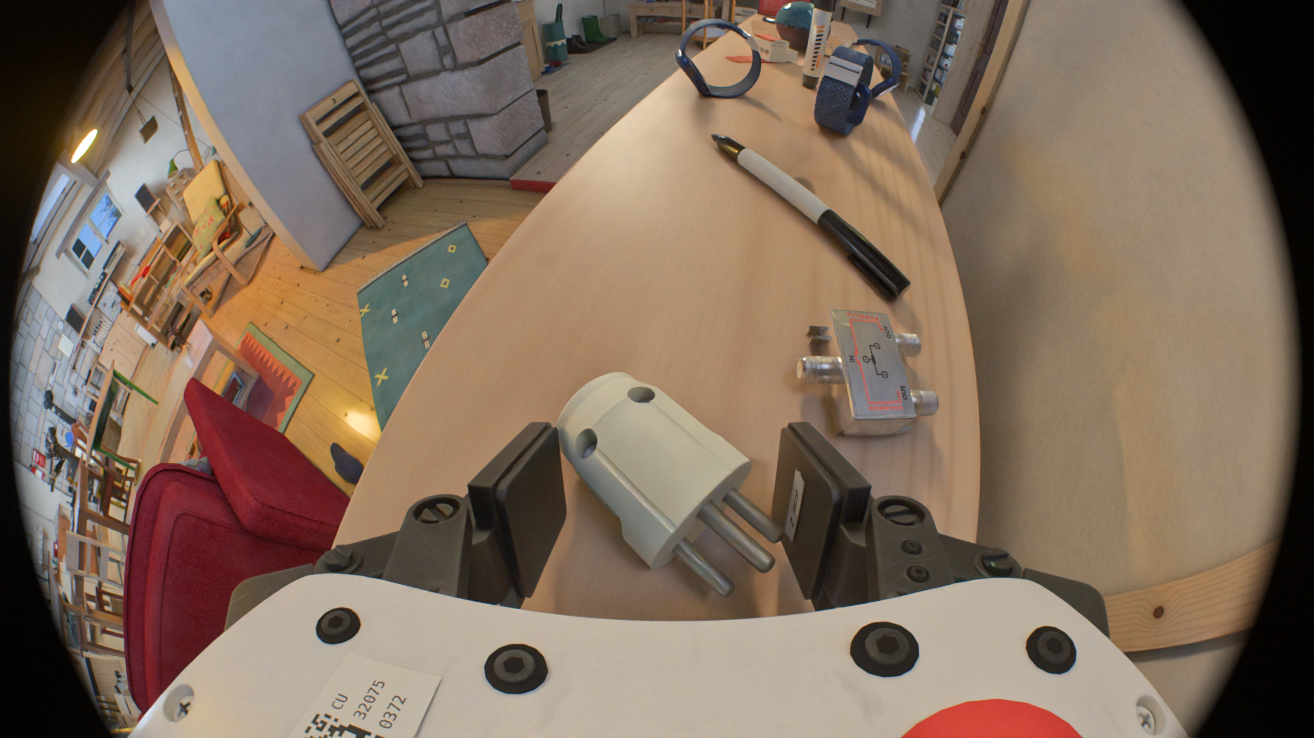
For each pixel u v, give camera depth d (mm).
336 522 677
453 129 1516
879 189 192
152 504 234
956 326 142
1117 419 252
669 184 189
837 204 182
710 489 79
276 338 1403
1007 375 580
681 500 78
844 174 198
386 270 1542
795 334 141
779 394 129
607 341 142
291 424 1155
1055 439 394
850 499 60
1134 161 163
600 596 100
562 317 148
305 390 1229
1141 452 190
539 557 80
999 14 1044
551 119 2072
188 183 1624
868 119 250
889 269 144
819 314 146
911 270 159
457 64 1180
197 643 208
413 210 1776
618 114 2043
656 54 2830
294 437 1126
